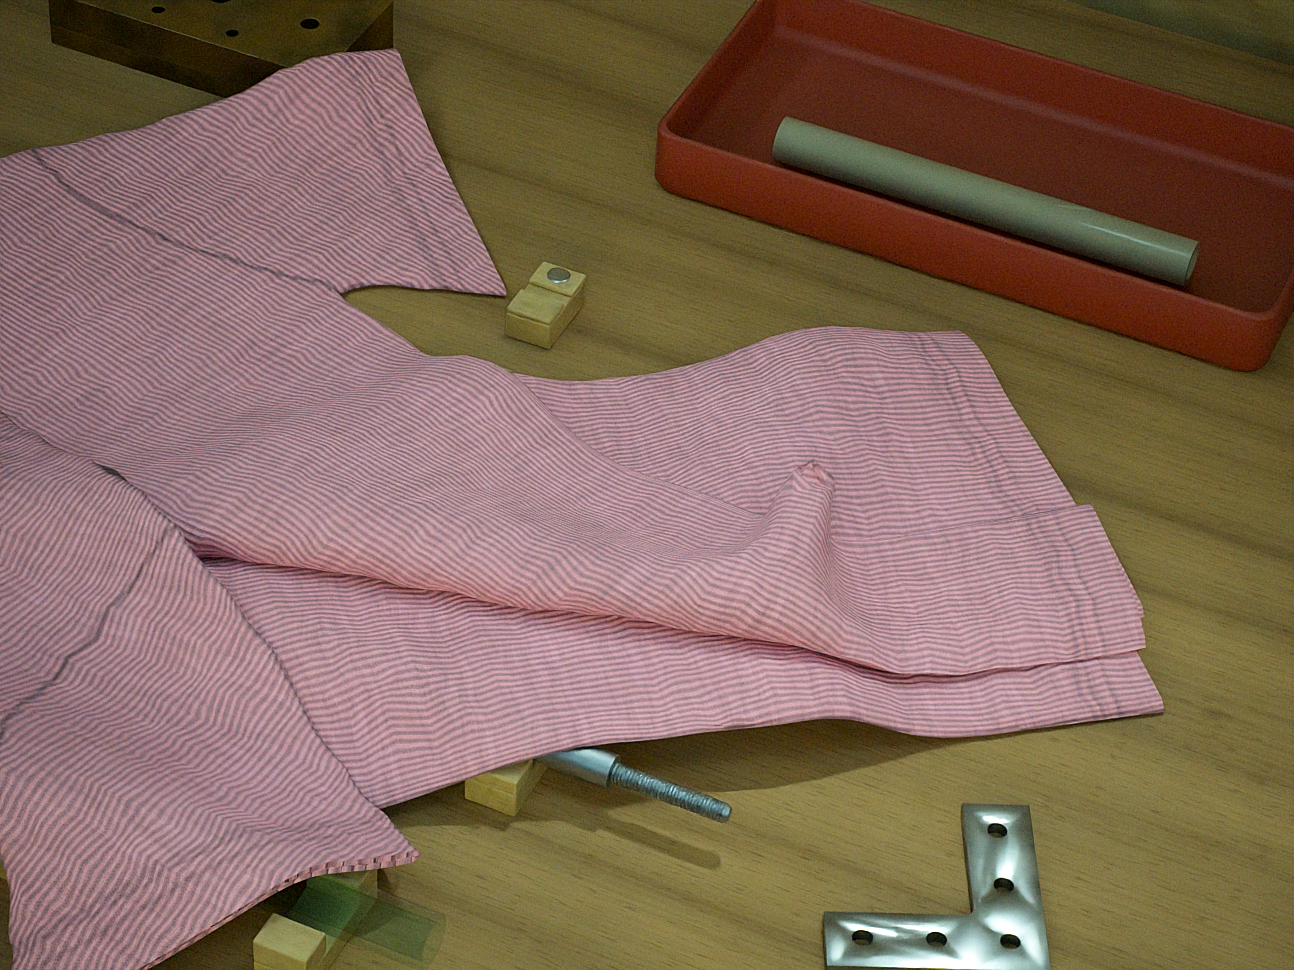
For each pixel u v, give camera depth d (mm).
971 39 1170
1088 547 995
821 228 1111
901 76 1187
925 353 1057
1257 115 1186
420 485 967
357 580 952
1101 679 962
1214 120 1148
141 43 1162
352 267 1088
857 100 1175
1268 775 941
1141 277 1107
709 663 931
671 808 920
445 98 1168
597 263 1102
